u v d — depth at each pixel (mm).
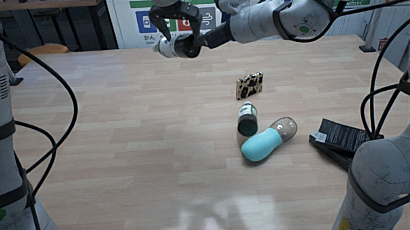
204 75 1303
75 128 1030
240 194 760
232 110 1071
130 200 762
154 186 796
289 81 1222
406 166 406
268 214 707
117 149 928
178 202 749
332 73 1259
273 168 828
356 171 475
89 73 1377
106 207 748
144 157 891
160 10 677
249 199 746
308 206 720
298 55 1422
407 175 405
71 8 4955
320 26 465
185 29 1637
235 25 585
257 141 831
